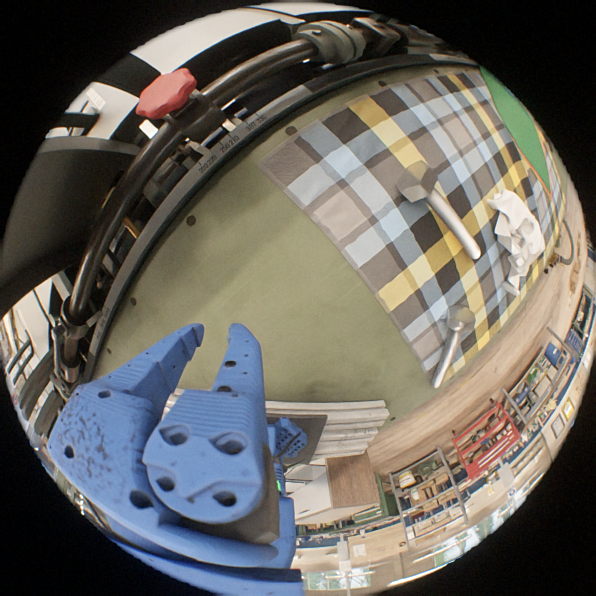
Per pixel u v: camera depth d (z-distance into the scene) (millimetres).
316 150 161
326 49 72
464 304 232
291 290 216
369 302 225
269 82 310
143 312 217
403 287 219
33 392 88
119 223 134
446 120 135
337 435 280
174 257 195
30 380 83
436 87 111
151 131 134
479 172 159
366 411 271
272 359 249
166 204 162
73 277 315
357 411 272
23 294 60
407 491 1985
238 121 225
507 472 1052
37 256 82
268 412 259
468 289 224
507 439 1259
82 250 162
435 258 206
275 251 199
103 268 203
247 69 82
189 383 264
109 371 258
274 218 187
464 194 174
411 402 305
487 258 206
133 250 175
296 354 248
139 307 215
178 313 220
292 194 178
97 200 145
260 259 202
